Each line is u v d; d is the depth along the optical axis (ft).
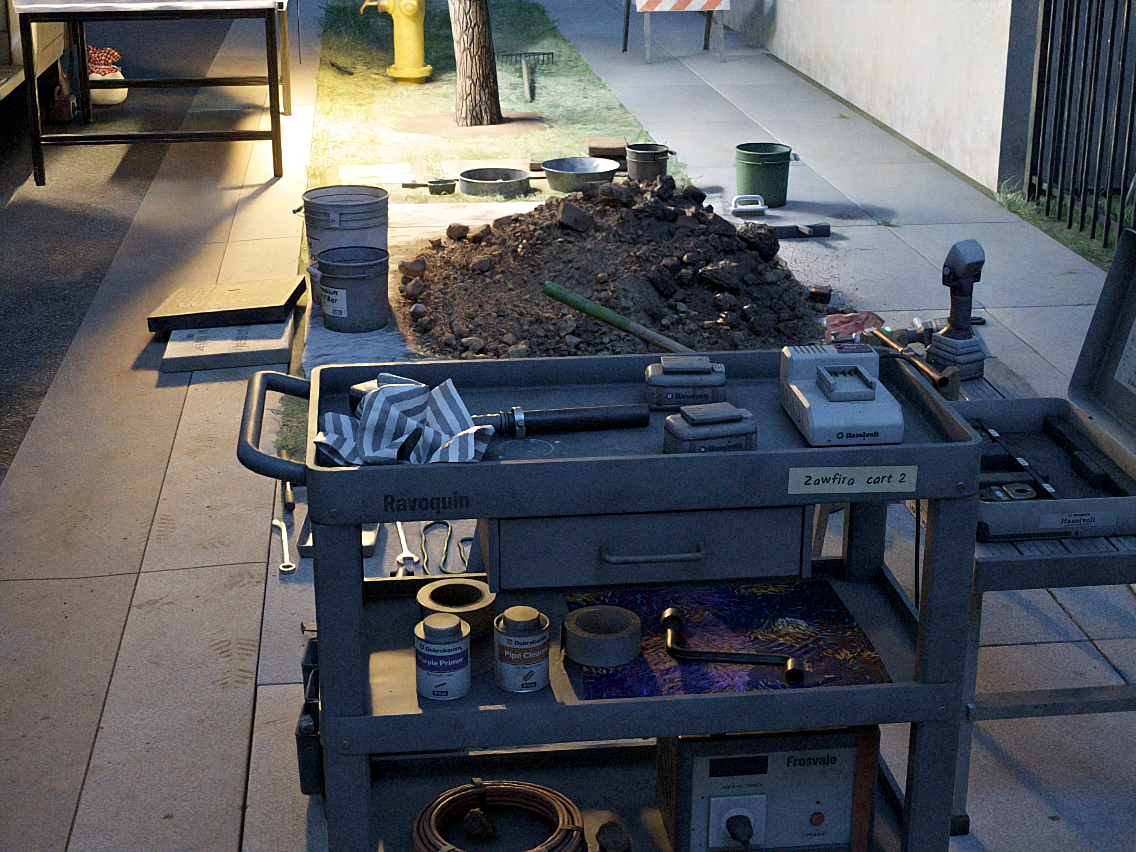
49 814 10.014
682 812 8.410
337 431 7.794
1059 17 24.766
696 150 28.260
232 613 12.376
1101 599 12.579
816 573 9.247
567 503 7.433
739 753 8.315
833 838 8.553
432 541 13.557
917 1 28.761
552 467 7.371
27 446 15.655
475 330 18.452
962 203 24.669
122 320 19.402
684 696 7.833
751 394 8.648
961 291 11.890
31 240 22.841
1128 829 9.779
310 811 9.965
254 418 7.748
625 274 19.190
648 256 19.459
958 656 7.909
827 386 8.010
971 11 26.241
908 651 8.442
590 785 9.267
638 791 9.211
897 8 29.846
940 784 8.124
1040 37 24.022
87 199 25.131
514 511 7.418
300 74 35.942
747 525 7.591
